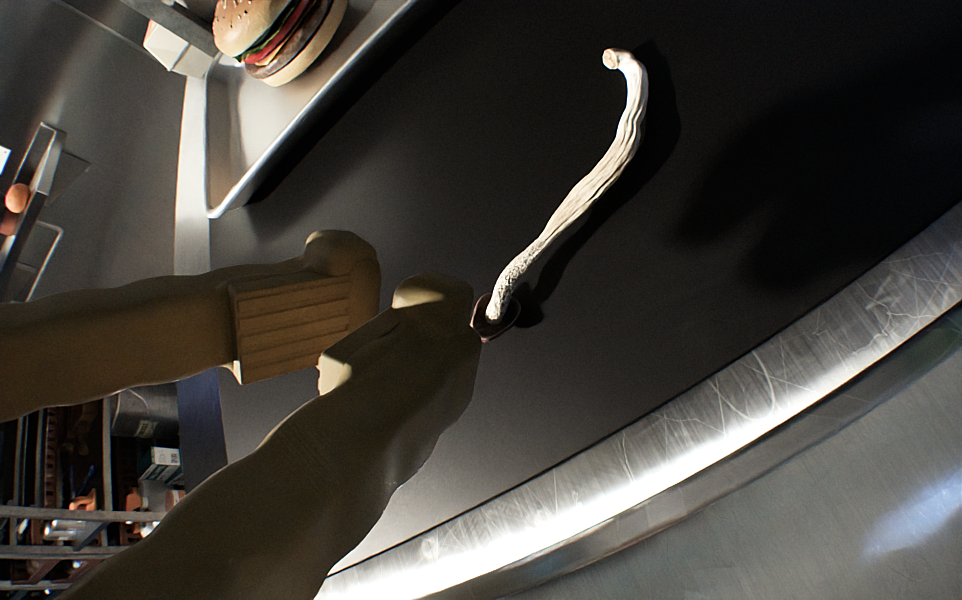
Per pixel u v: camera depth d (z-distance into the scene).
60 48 0.850
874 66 0.145
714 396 0.151
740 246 0.157
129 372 0.096
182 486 1.600
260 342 0.111
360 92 0.308
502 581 0.058
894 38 0.143
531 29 0.240
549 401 0.178
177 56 0.498
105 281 1.404
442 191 0.239
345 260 0.121
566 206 0.181
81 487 1.295
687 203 0.171
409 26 0.289
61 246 1.230
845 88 0.149
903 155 0.134
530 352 0.188
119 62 0.943
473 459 0.188
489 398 0.192
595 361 0.173
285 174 0.330
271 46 0.325
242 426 0.276
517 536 0.172
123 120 1.052
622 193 0.186
